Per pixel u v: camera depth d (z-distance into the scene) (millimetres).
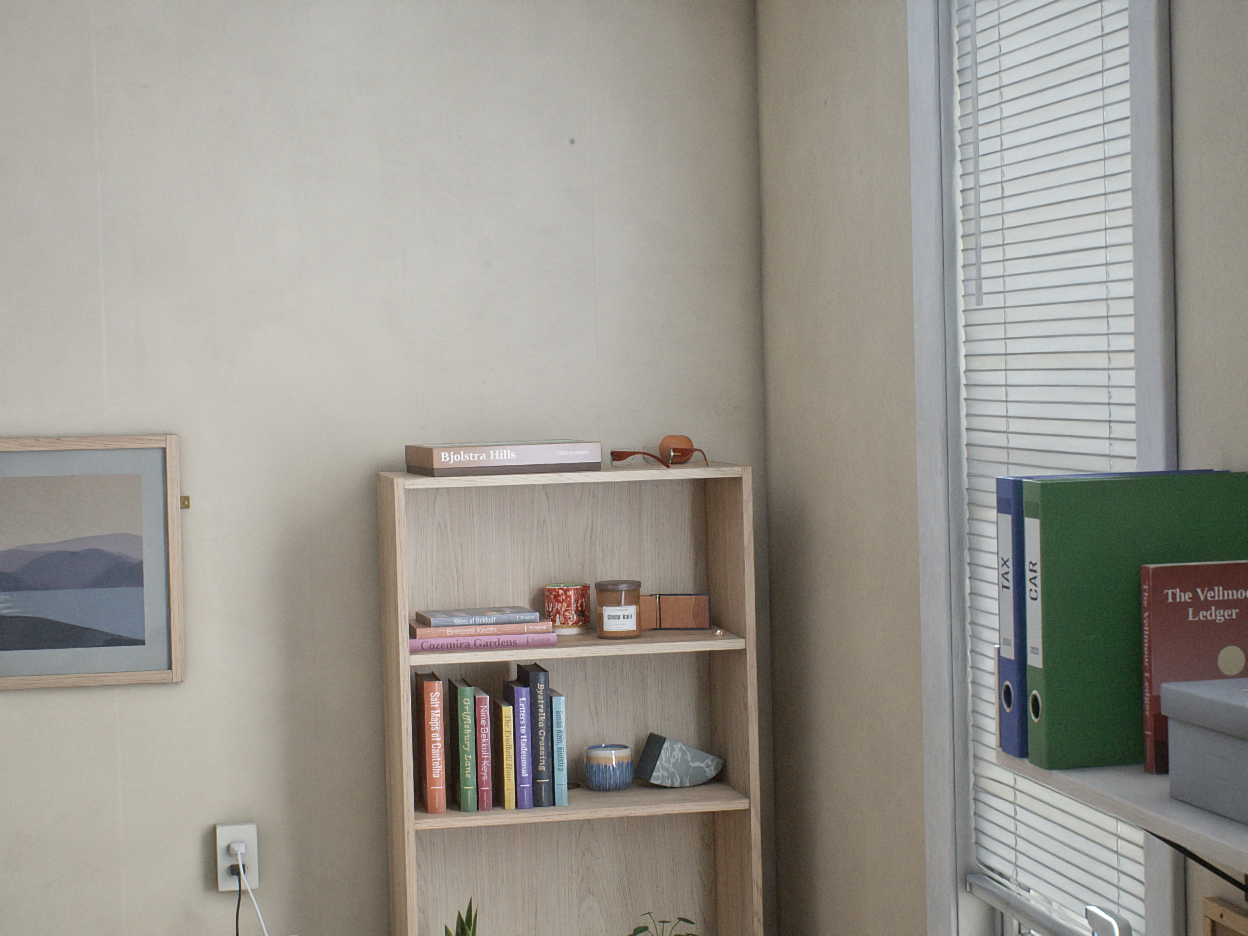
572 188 4522
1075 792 2462
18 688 4338
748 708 4283
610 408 4550
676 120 4555
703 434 4586
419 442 4482
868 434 3968
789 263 4403
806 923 4442
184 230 4388
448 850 4482
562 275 4523
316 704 4462
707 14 4560
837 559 4167
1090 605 2527
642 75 4540
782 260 4449
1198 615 2481
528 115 4501
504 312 4505
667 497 4539
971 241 3527
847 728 4143
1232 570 2487
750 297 4593
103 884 4399
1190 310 2752
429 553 4457
